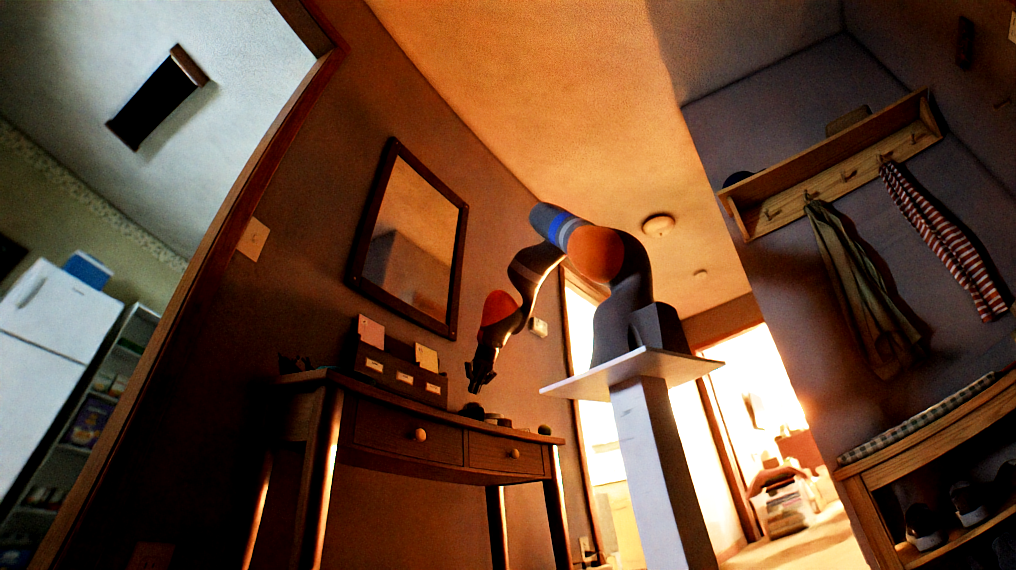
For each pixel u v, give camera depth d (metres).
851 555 1.113
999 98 1.355
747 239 1.750
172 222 1.879
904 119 1.864
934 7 1.564
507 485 0.950
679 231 3.276
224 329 0.548
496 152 2.383
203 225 1.990
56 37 1.022
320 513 0.352
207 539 0.260
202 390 0.423
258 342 0.615
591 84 2.313
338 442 0.481
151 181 1.669
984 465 0.797
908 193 1.610
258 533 0.338
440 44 1.941
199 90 1.567
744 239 1.754
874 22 2.159
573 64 2.217
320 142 1.156
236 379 0.509
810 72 2.426
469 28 1.946
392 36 1.840
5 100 0.951
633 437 0.706
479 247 1.804
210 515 0.290
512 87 2.186
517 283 1.295
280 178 0.930
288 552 0.357
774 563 1.430
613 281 1.065
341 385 0.560
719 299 4.207
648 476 0.628
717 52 2.428
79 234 1.273
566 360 1.948
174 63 1.380
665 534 0.524
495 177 2.277
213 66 1.547
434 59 1.971
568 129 2.434
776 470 2.644
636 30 2.213
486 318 1.219
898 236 1.533
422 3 1.809
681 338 0.902
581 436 1.615
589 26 2.127
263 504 0.360
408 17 1.820
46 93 1.090
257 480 0.382
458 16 1.898
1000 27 1.220
